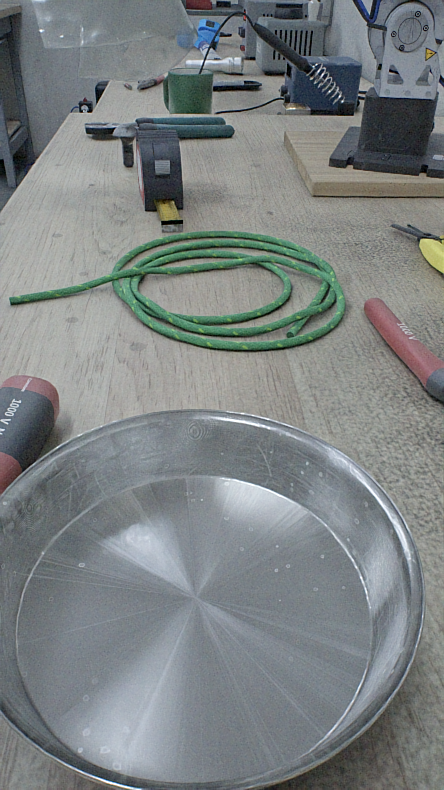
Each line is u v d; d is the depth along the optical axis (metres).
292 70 1.203
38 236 0.528
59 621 0.208
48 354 0.371
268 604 0.215
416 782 0.180
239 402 0.334
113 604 0.214
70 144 0.794
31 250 0.502
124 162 0.705
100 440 0.247
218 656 0.199
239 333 0.390
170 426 0.258
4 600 0.204
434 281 0.470
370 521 0.224
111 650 0.200
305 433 0.248
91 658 0.197
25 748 0.185
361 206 0.614
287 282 0.449
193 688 0.190
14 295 0.434
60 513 0.240
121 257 0.481
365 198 0.635
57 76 3.756
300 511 0.252
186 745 0.176
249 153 0.776
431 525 0.264
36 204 0.597
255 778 0.144
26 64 3.707
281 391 0.344
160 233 0.540
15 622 0.206
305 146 0.741
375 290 0.454
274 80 1.592
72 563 0.228
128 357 0.370
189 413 0.259
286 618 0.211
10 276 0.460
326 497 0.244
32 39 3.630
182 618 0.210
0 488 0.251
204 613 0.212
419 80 0.702
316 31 1.599
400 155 0.680
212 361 0.368
